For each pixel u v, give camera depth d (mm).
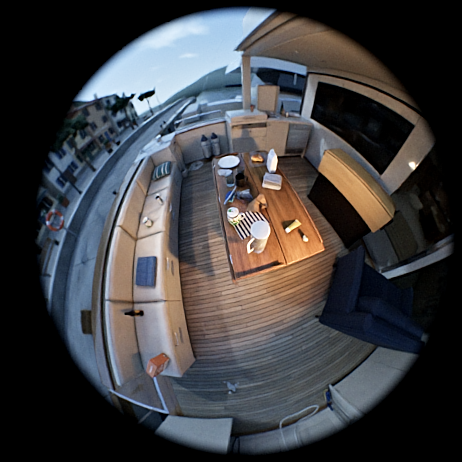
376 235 1593
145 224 1190
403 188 2029
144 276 950
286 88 2638
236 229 917
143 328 745
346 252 1505
